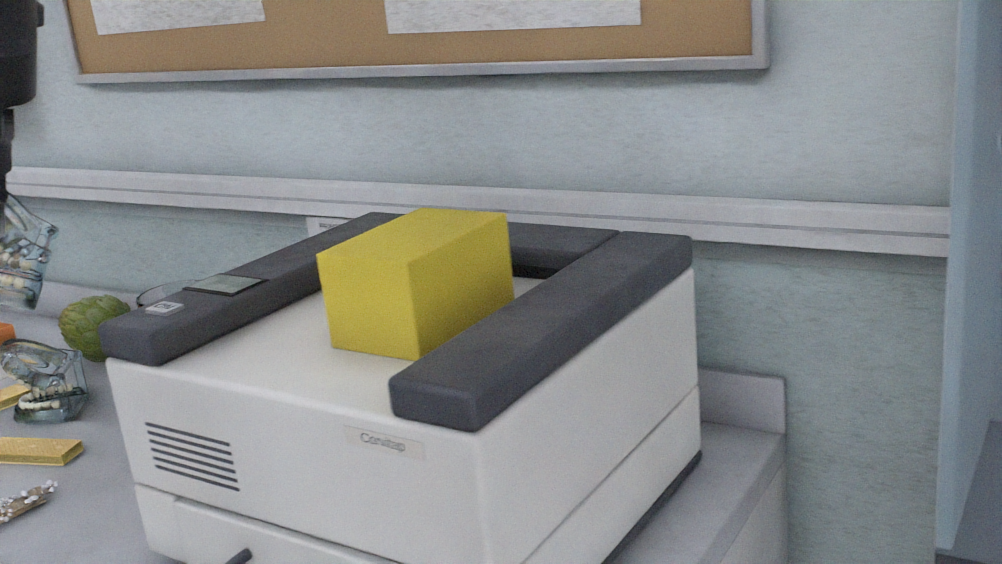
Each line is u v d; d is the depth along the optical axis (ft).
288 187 4.130
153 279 4.890
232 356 2.726
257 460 2.584
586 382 2.555
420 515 2.325
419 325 2.543
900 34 2.880
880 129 2.991
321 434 2.418
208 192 4.373
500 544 2.280
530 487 2.368
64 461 3.716
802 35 3.014
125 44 4.393
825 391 3.348
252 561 2.718
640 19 3.197
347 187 3.974
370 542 2.451
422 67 3.643
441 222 2.806
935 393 3.166
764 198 3.236
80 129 4.798
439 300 2.606
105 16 4.395
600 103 3.413
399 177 3.942
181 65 4.266
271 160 4.250
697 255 3.418
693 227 3.294
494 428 2.214
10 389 4.352
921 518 3.325
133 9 4.297
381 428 2.300
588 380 2.563
